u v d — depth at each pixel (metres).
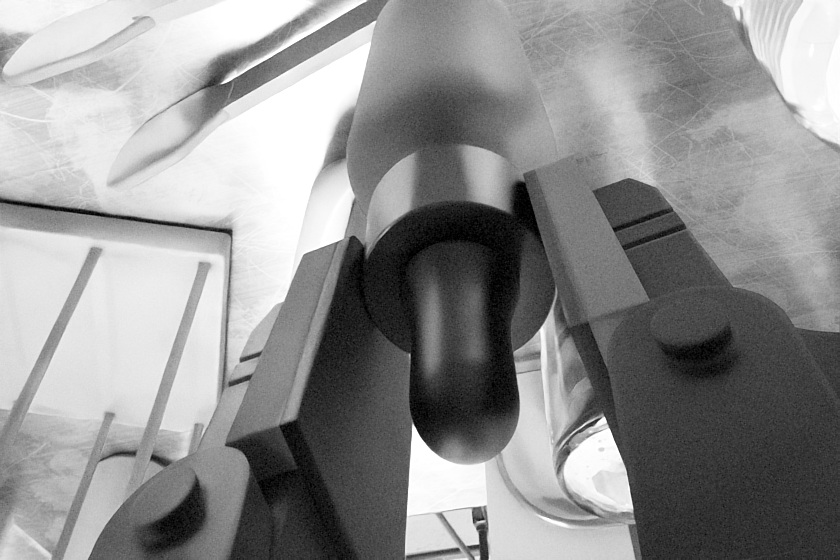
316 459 0.059
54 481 0.536
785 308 0.408
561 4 0.313
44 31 0.318
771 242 0.382
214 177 0.373
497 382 0.066
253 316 0.429
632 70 0.329
